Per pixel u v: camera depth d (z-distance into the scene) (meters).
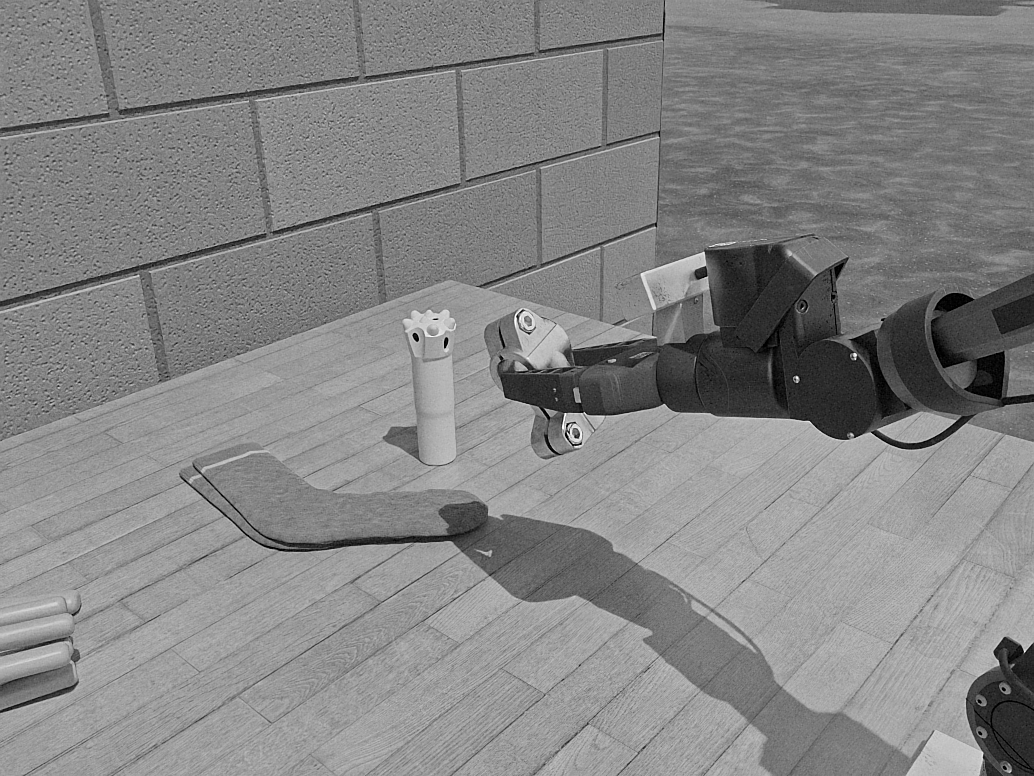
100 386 1.299
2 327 1.184
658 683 0.685
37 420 1.248
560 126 1.847
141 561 0.835
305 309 1.516
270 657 0.719
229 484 0.922
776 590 0.778
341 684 0.691
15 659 0.651
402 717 0.660
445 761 0.624
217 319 1.404
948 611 0.750
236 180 1.366
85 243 1.232
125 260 1.277
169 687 0.692
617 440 1.015
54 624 0.683
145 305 1.319
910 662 0.698
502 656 0.714
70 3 1.143
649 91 2.023
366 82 1.490
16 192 1.154
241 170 1.368
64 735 0.652
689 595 0.775
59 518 0.901
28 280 1.192
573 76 1.835
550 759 0.624
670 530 0.860
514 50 1.702
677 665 0.701
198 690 0.689
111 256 1.262
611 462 0.973
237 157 1.358
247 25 1.316
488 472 0.961
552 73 1.790
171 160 1.287
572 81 1.837
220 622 0.757
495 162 1.743
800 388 0.537
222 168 1.345
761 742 0.633
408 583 0.798
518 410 1.085
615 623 0.745
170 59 1.250
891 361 0.483
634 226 2.113
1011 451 0.976
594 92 1.894
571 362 0.740
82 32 1.162
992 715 0.466
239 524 0.876
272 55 1.356
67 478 0.968
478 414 1.078
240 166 1.365
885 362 0.486
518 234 1.840
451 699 0.675
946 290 0.478
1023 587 0.775
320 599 0.781
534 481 0.943
